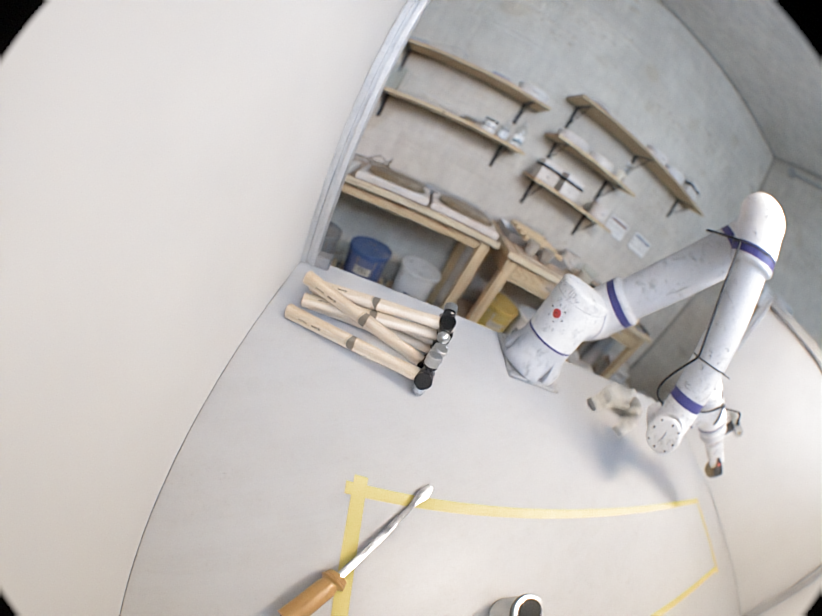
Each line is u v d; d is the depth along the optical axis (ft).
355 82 1.533
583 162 5.544
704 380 1.495
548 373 2.628
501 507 1.582
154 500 0.832
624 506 1.907
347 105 1.673
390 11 1.189
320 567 0.993
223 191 0.836
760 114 2.752
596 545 1.526
